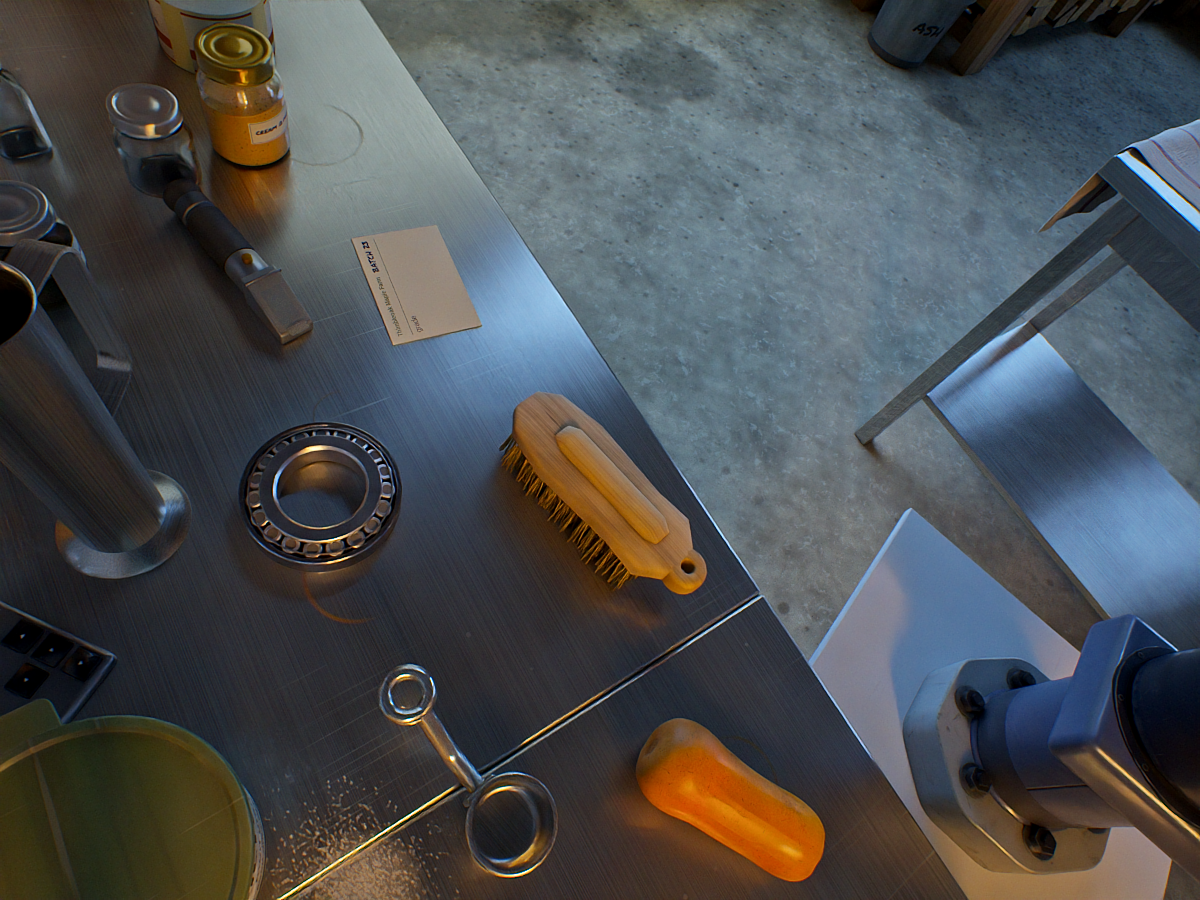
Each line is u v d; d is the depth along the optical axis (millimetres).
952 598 694
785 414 1832
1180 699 432
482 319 640
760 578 1590
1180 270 1160
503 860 445
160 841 319
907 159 2535
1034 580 1781
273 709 455
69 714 419
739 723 526
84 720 332
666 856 471
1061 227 2579
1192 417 2247
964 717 586
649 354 1812
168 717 438
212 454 522
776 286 2049
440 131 740
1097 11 3119
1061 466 1682
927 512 1798
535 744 484
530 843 453
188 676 451
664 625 547
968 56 2882
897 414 1721
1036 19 2886
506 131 2074
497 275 668
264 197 644
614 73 2339
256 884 381
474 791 436
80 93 647
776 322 1980
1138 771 444
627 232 2000
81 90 649
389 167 699
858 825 512
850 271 2164
